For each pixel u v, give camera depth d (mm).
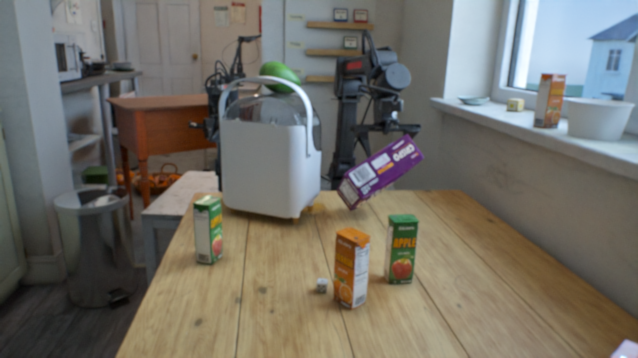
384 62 1029
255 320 629
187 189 1450
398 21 1905
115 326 1743
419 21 1693
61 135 2089
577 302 701
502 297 710
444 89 1461
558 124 938
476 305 685
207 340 581
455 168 1380
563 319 654
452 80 1451
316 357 557
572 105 842
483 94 1481
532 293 724
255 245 868
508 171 1075
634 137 868
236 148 952
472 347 585
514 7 1357
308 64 1896
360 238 638
